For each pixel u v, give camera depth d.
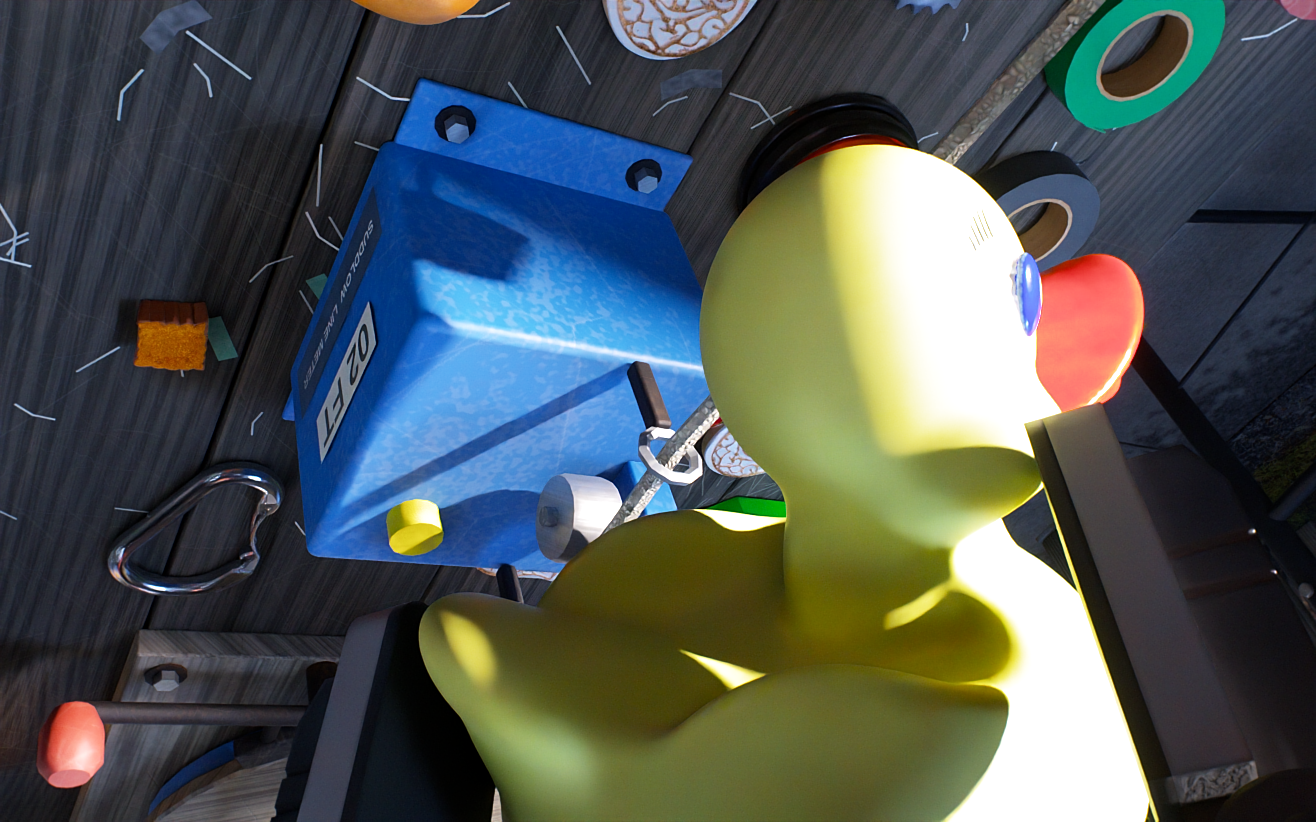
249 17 0.417
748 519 0.147
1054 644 0.115
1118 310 0.120
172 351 0.503
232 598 0.667
